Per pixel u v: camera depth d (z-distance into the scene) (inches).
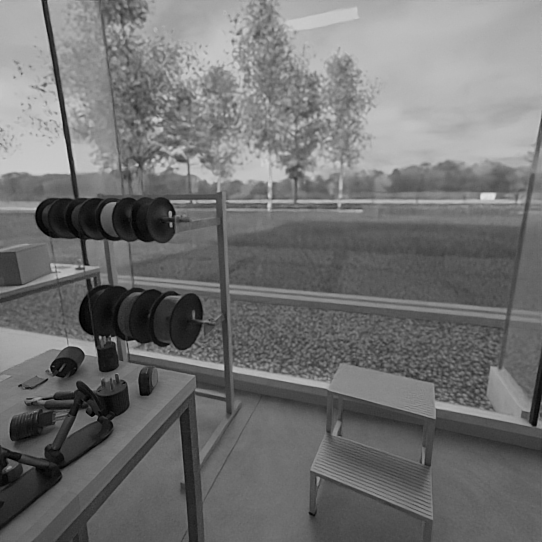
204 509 53.42
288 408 78.42
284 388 81.75
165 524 51.19
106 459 23.27
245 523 51.14
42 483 21.14
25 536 18.32
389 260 263.60
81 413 28.19
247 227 513.46
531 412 65.86
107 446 24.45
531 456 64.46
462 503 54.59
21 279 69.18
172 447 66.43
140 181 673.08
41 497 20.57
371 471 50.30
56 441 23.09
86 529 45.79
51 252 322.32
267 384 83.09
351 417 75.10
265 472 60.30
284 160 1483.98
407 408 51.64
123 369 35.26
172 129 670.19
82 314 64.78
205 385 88.15
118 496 55.99
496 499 55.45
